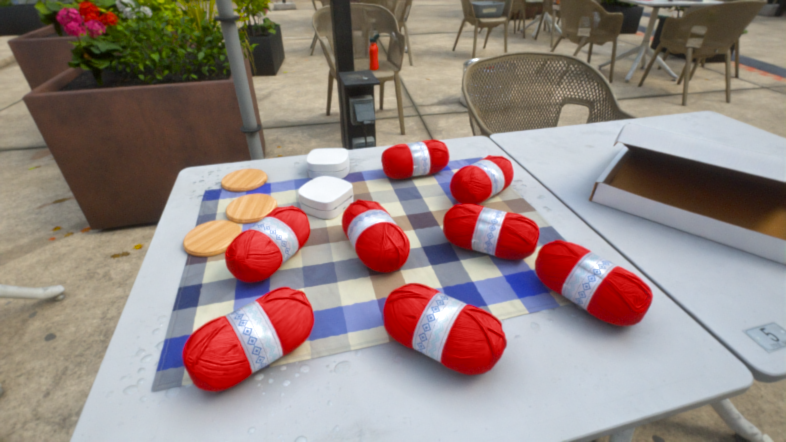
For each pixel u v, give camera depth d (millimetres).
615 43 3858
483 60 1486
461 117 3246
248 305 465
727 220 720
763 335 509
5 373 1298
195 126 1771
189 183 842
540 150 975
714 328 519
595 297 500
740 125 1112
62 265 1742
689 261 630
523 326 523
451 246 661
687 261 630
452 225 622
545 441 401
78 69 1943
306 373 466
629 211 741
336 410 429
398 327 460
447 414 425
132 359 482
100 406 432
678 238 680
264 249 560
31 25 5997
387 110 3388
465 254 644
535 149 980
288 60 4896
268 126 3091
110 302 1560
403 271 610
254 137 1192
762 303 555
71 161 1719
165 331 517
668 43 3588
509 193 803
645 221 723
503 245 593
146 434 407
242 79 1097
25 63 2204
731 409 1076
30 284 1643
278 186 829
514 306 551
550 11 5503
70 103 1601
